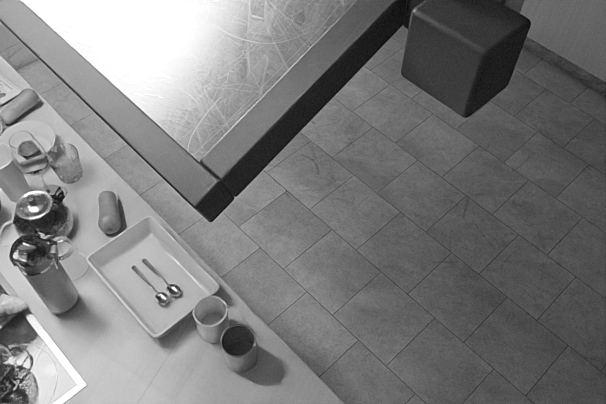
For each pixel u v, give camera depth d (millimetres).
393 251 2718
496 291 2615
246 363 1396
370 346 2458
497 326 2522
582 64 3287
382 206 2859
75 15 669
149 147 580
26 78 3291
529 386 2379
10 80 1973
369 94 3284
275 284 2609
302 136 3098
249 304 2552
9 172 1594
